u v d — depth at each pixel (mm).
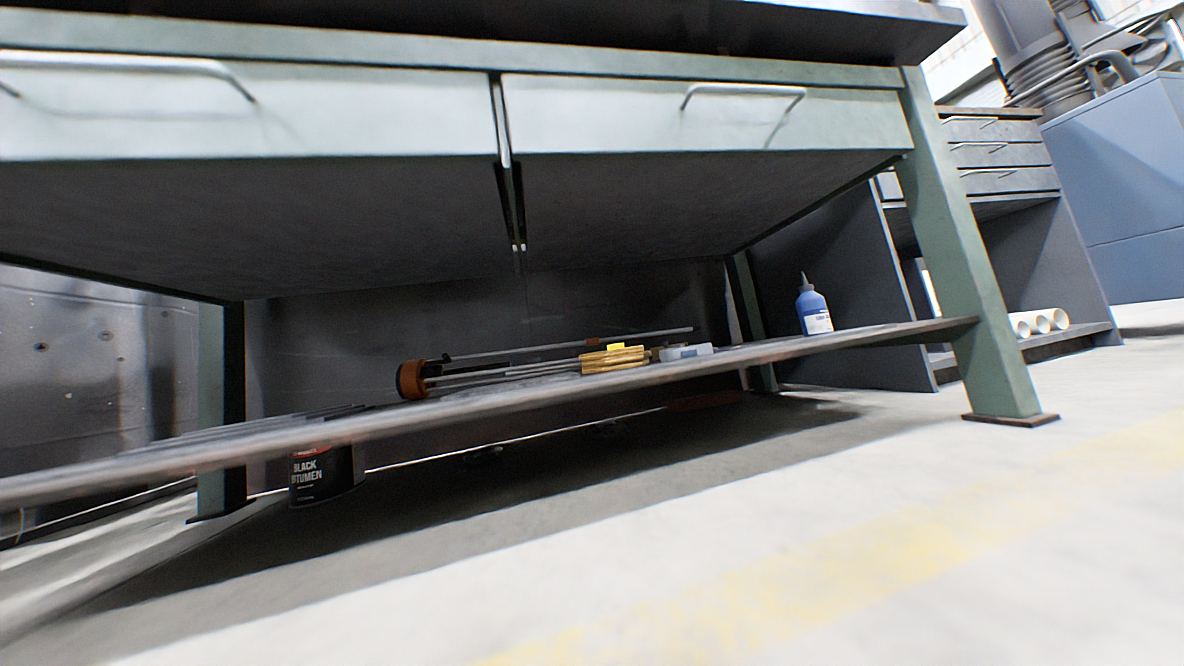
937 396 735
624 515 431
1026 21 1192
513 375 849
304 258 610
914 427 572
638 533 384
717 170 538
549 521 449
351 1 390
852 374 953
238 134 342
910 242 1339
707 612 257
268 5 380
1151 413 475
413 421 337
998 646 198
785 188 652
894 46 590
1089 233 1021
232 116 344
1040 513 306
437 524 498
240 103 348
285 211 455
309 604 351
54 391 708
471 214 549
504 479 655
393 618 309
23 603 463
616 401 1108
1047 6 1168
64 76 318
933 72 5048
